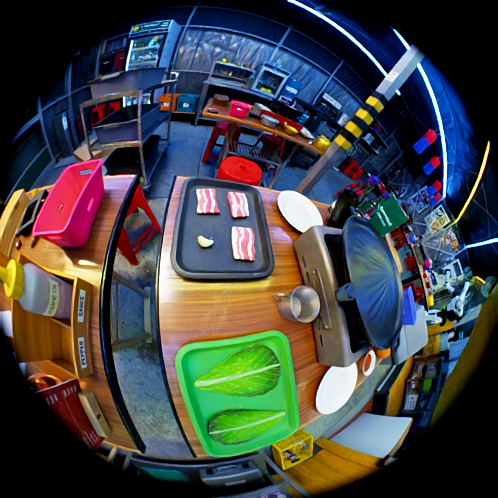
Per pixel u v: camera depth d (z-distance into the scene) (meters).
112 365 0.122
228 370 0.181
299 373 0.214
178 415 0.112
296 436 0.450
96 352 0.109
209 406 0.138
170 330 0.186
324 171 0.711
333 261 0.249
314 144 0.952
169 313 0.198
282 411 0.158
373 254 0.227
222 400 0.151
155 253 0.900
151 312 0.730
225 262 0.269
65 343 0.075
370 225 0.312
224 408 0.143
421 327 0.399
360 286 0.192
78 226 0.139
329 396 0.192
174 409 0.117
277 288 0.285
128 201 0.259
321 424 0.578
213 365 0.180
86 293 0.135
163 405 0.446
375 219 0.523
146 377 0.514
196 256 0.254
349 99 1.687
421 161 2.330
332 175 2.875
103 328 0.138
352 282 0.197
